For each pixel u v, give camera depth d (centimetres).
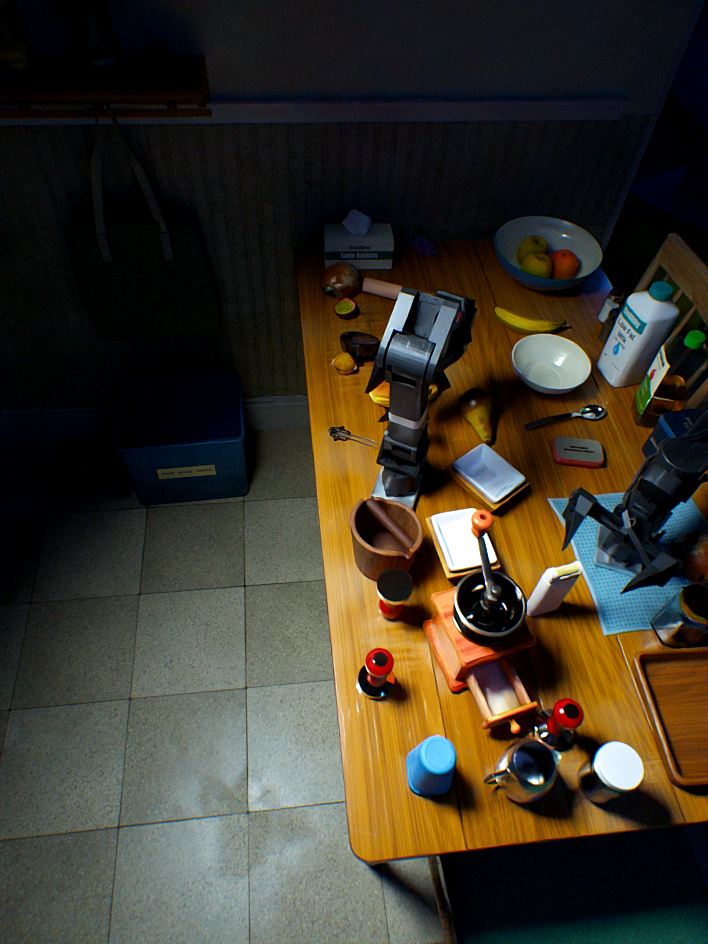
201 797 161.2
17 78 125.5
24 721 170.0
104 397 212.9
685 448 89.8
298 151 155.7
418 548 109.2
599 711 102.9
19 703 172.6
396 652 107.2
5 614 187.1
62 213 161.5
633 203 330.8
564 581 103.2
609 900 111.0
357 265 166.2
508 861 113.1
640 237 246.8
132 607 190.0
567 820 93.5
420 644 108.2
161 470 196.8
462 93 149.2
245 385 215.6
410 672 105.4
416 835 91.6
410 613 111.4
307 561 201.4
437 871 136.1
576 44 143.6
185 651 182.9
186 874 151.5
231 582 196.1
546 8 137.3
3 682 175.7
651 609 113.7
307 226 171.7
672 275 161.6
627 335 136.5
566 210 176.4
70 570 196.1
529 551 119.7
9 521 205.3
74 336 192.0
